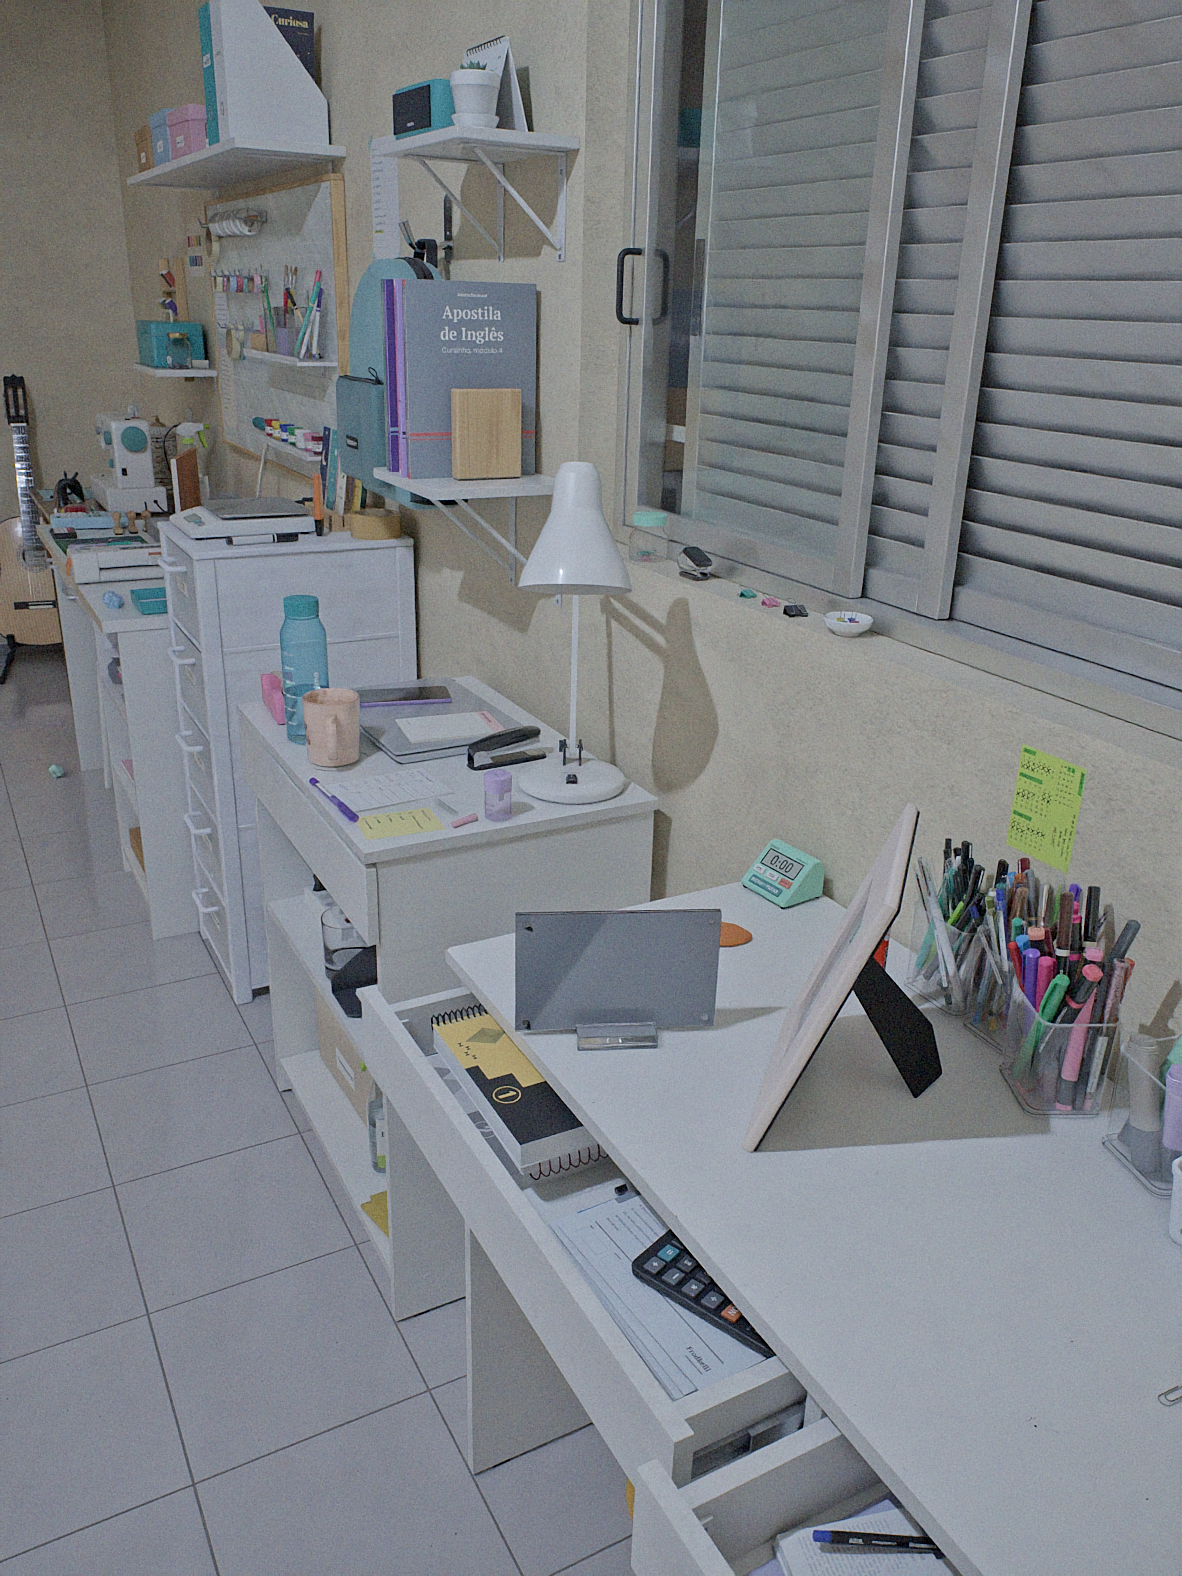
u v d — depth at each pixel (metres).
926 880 1.184
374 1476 1.565
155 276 4.295
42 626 4.668
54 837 3.339
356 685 2.472
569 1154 1.072
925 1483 0.719
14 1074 2.336
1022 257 1.206
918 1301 0.851
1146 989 1.067
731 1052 1.127
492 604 2.174
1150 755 1.035
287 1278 1.874
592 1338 0.858
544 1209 1.070
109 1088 2.304
